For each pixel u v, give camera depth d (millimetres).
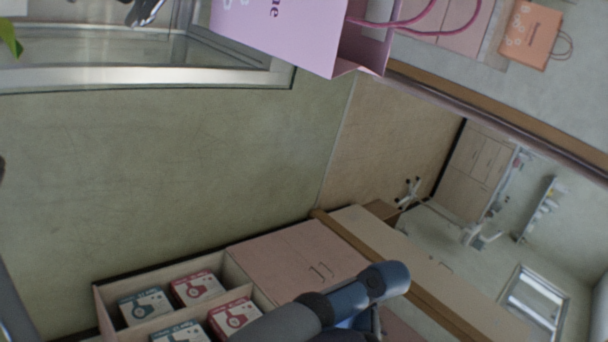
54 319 1482
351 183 2820
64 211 1300
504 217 4046
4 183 1069
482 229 3967
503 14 1122
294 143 2099
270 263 1976
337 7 264
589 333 2463
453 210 4162
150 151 1468
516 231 3929
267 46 340
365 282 137
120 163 1392
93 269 1530
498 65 1328
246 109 1725
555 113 1313
